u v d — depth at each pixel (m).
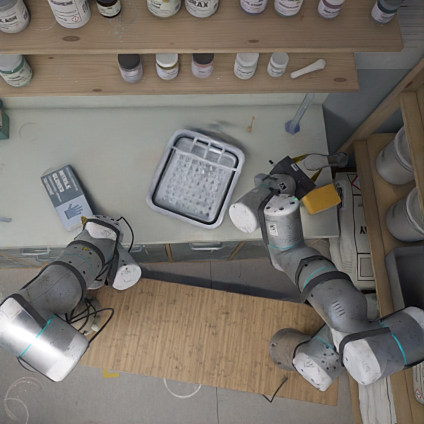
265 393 1.437
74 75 1.274
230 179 1.502
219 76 1.298
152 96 1.557
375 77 1.531
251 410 2.176
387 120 1.887
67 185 1.460
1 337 0.699
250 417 2.167
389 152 1.805
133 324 1.479
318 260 0.920
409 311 0.764
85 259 0.907
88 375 2.184
